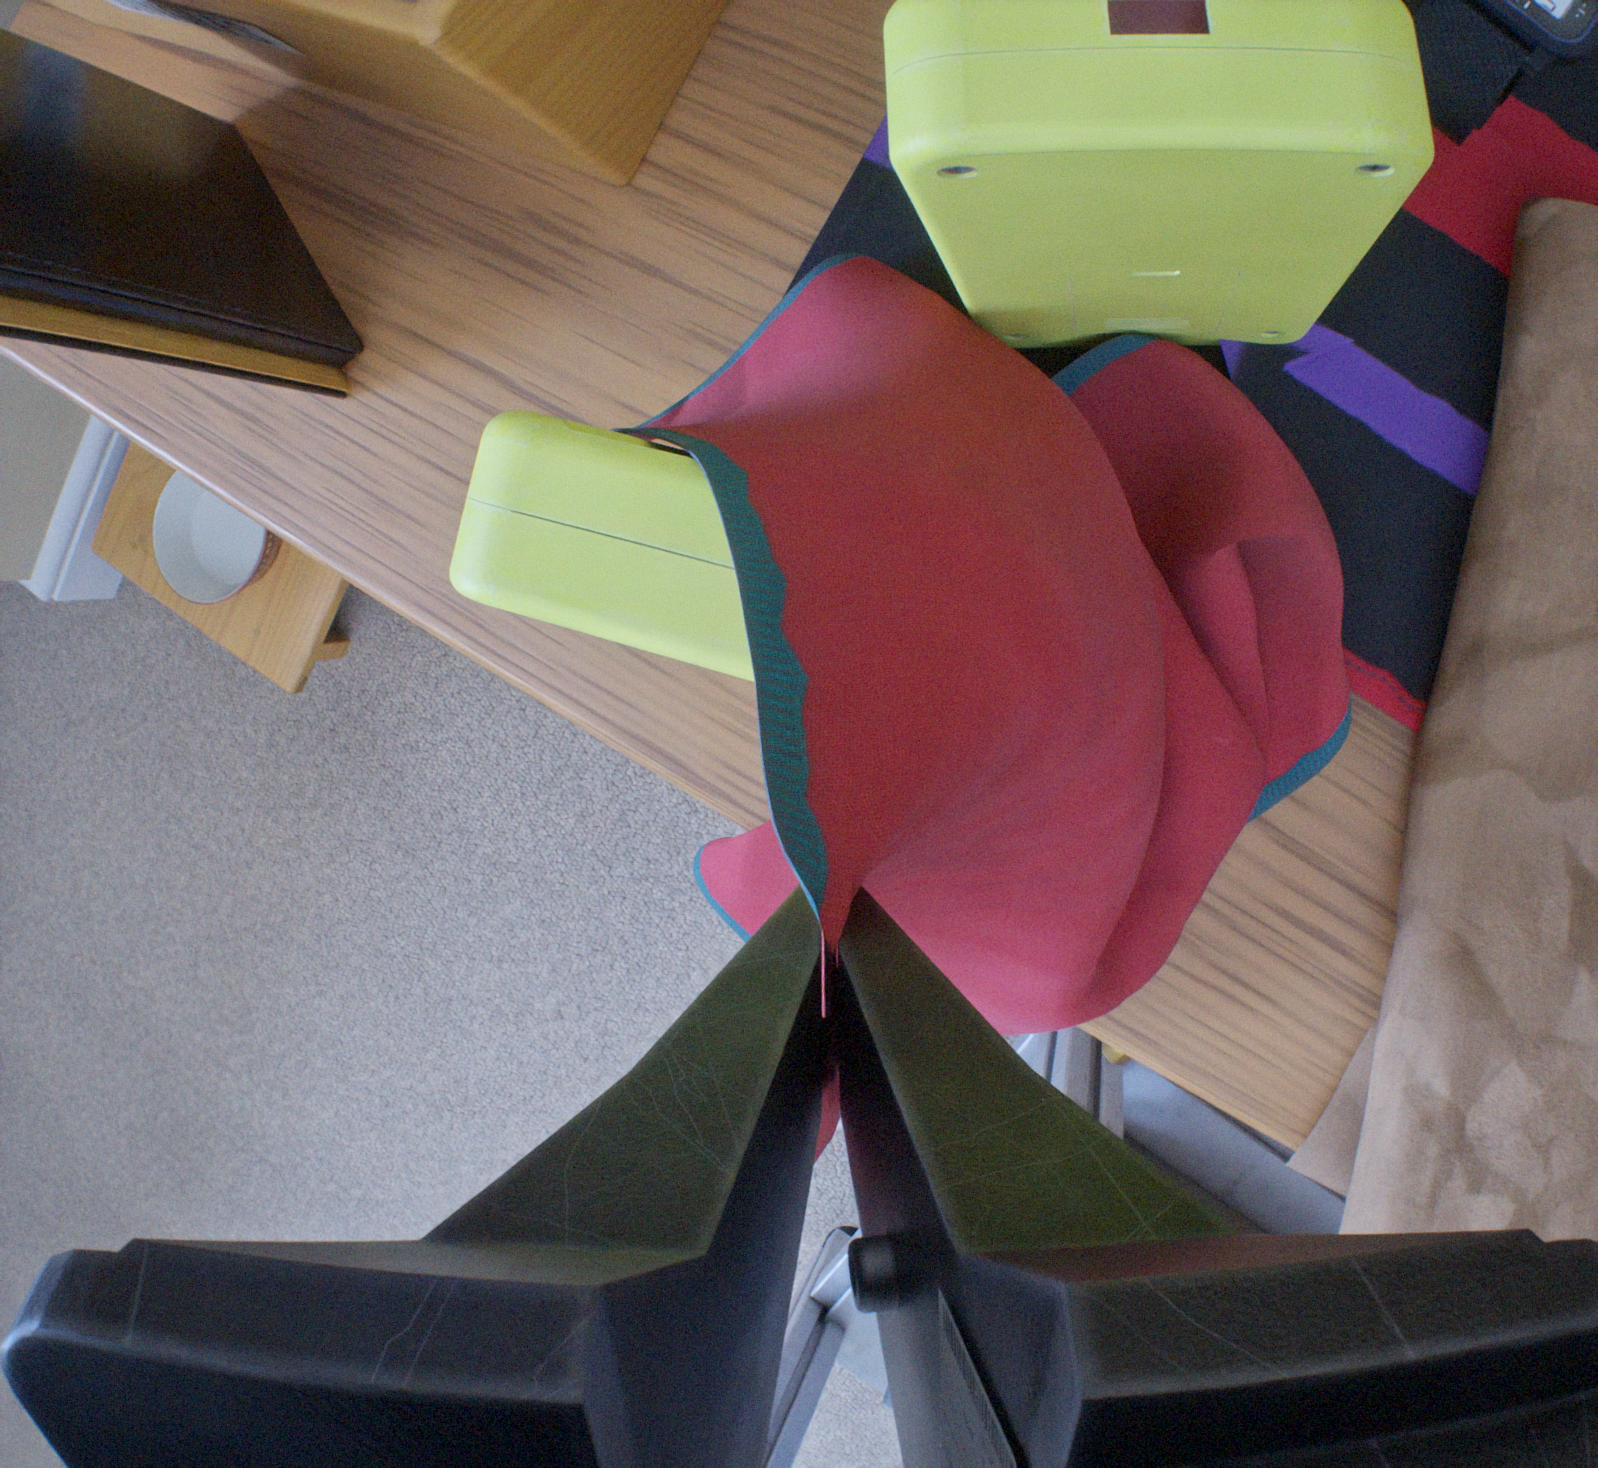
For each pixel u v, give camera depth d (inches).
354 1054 45.76
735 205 11.27
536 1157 3.12
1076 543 7.10
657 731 11.96
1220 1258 2.18
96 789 47.13
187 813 46.20
